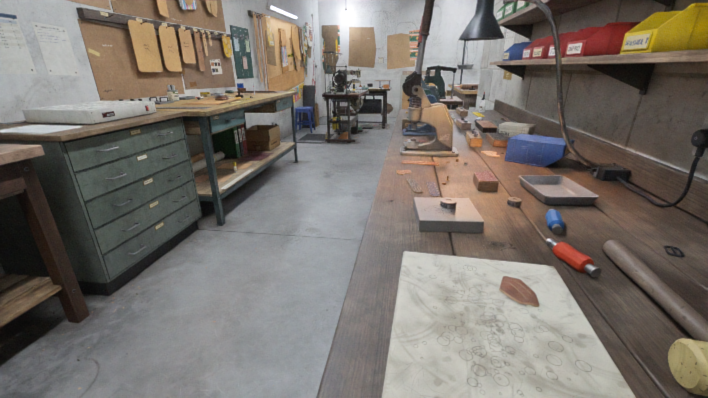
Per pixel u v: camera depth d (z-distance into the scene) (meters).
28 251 1.781
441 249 0.579
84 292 1.860
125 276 1.940
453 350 0.349
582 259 0.503
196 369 1.388
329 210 2.900
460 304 0.416
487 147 1.293
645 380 0.339
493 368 0.328
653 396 0.324
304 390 1.292
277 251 2.263
